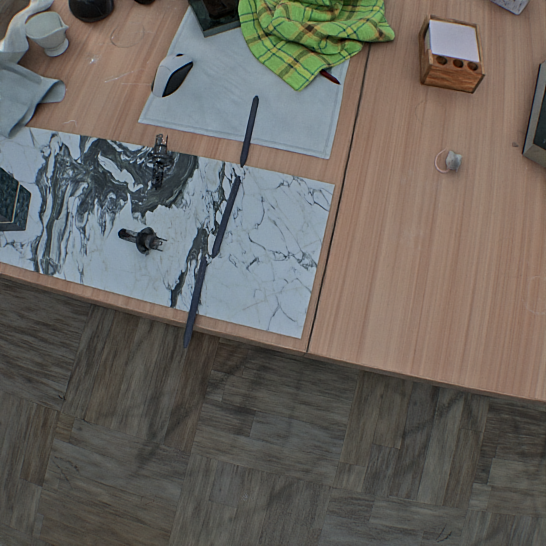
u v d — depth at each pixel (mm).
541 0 849
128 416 1385
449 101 773
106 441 1365
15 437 1365
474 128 758
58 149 756
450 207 720
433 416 1372
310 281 690
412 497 1308
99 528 1291
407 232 710
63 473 1337
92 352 1438
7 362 1430
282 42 787
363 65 793
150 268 698
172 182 735
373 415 1377
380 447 1351
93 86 792
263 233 710
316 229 711
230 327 676
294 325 673
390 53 801
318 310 682
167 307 685
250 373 1417
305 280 690
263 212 719
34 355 1436
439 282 689
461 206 720
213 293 687
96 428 1375
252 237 709
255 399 1396
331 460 1345
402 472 1329
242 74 789
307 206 721
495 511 1285
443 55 729
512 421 1359
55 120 775
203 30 793
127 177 739
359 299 684
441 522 1283
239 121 764
